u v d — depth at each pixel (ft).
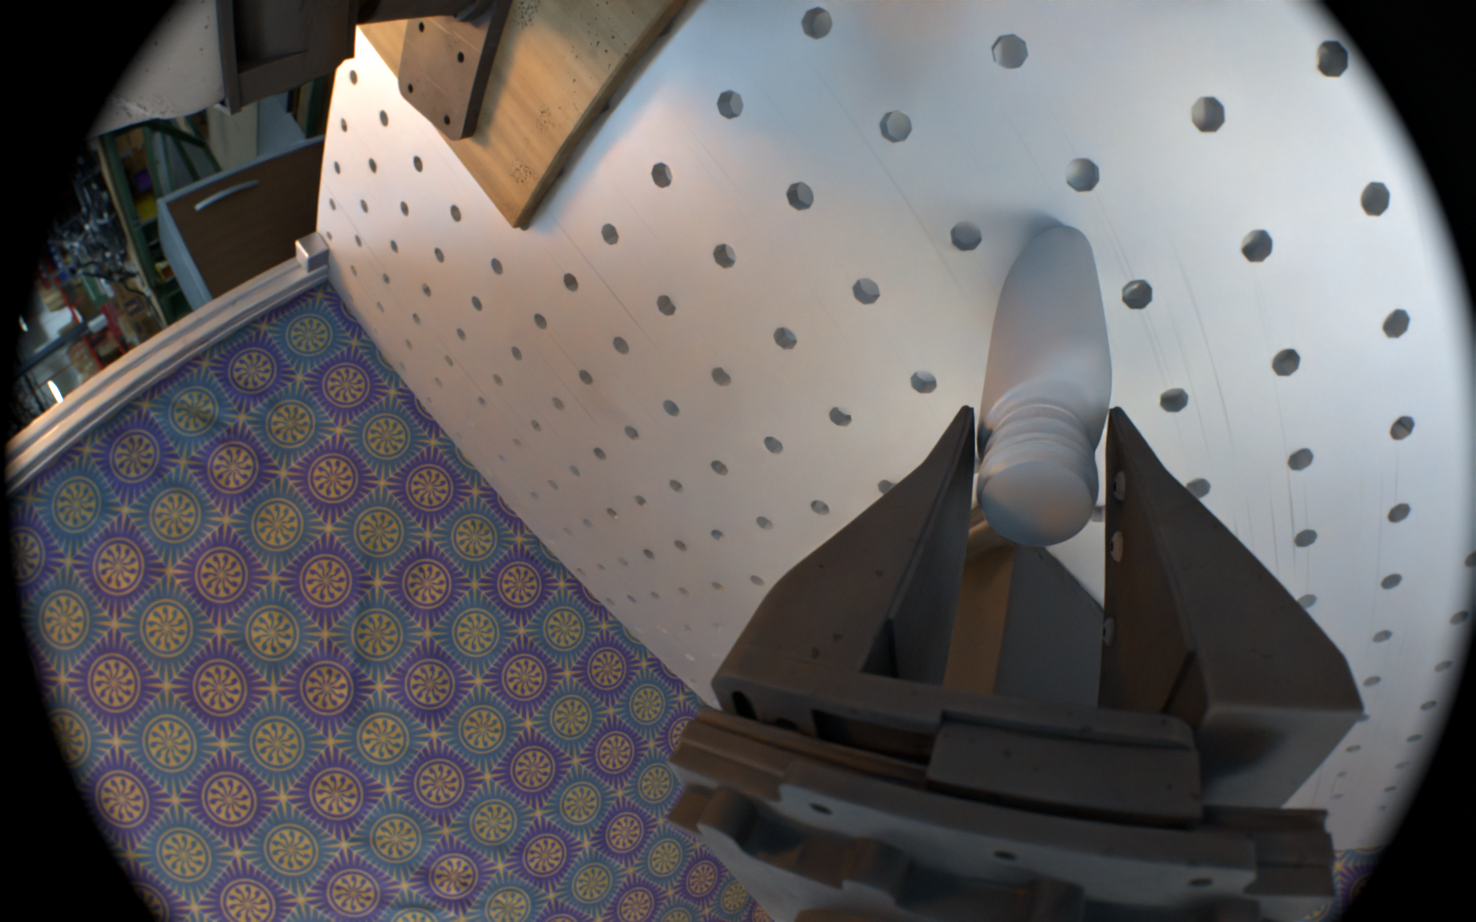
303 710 1.146
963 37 0.442
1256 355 0.477
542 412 1.302
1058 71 0.418
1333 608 0.573
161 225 2.733
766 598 0.252
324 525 1.340
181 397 1.072
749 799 0.187
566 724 1.716
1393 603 0.495
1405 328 0.337
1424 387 0.346
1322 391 0.443
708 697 2.094
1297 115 0.303
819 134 0.593
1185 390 0.557
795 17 0.502
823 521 1.059
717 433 1.042
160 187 7.617
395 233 1.129
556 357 1.131
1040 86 0.438
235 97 0.307
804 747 0.198
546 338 1.106
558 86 0.651
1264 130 0.334
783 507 1.090
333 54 0.392
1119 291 0.535
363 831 1.140
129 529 0.897
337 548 1.353
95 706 0.705
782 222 0.699
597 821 1.664
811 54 0.527
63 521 0.745
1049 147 0.477
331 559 1.332
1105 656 0.292
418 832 1.251
